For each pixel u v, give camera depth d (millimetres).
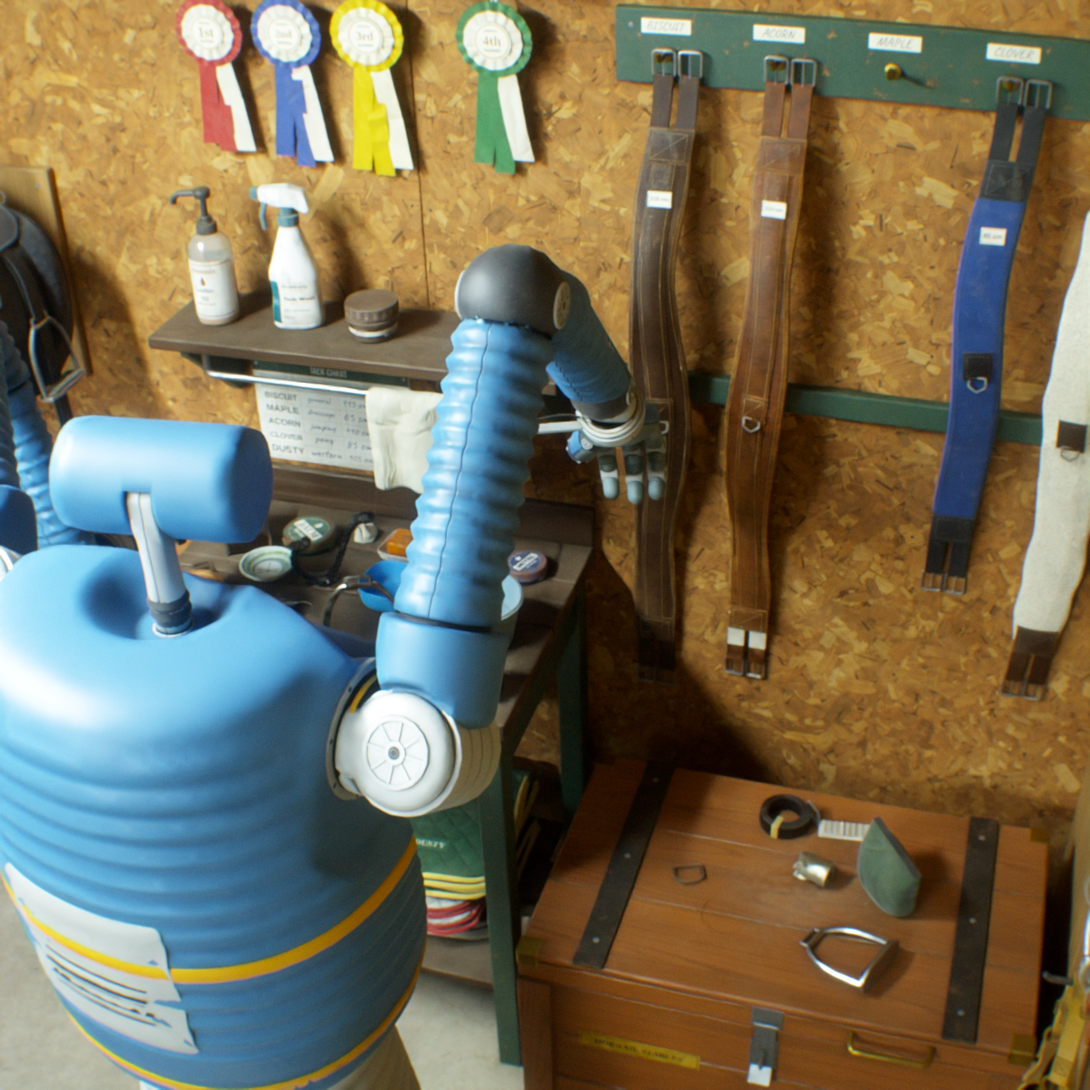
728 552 2485
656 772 2588
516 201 2253
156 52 2297
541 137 2183
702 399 2315
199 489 1379
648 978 2213
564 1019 2328
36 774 1360
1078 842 2420
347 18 2116
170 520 1400
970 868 2362
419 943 1698
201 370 2622
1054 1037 1829
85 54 2338
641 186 2114
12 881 1504
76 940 1464
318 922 1465
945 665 2473
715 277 2221
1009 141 1927
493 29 2058
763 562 2435
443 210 2300
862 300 2166
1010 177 1936
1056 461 2134
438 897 2616
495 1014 2596
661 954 2250
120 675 1357
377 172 2280
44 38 2344
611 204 2208
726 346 2278
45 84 2392
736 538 2424
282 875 1407
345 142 2286
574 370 1662
